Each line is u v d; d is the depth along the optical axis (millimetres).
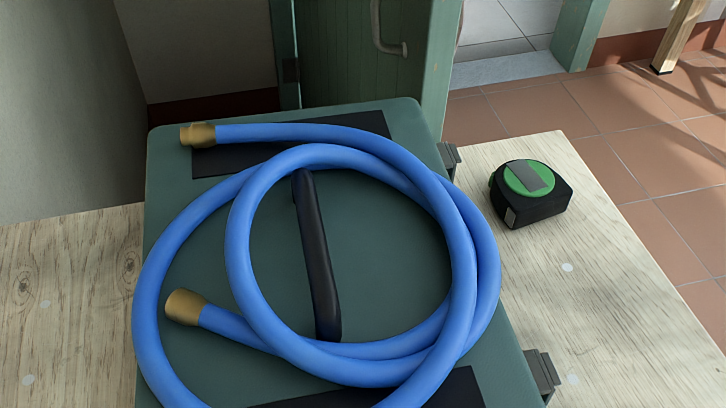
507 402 390
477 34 2447
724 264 1701
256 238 476
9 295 577
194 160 531
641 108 2146
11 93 765
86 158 1063
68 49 1085
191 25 1770
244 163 529
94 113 1188
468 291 405
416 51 711
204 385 396
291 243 473
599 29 2158
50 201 832
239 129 529
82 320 560
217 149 540
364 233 481
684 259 1710
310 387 395
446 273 456
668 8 2185
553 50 2351
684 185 1900
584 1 2102
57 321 559
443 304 421
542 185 624
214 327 406
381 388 393
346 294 443
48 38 974
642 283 593
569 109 2140
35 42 903
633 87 2225
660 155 1989
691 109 2144
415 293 444
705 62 2329
